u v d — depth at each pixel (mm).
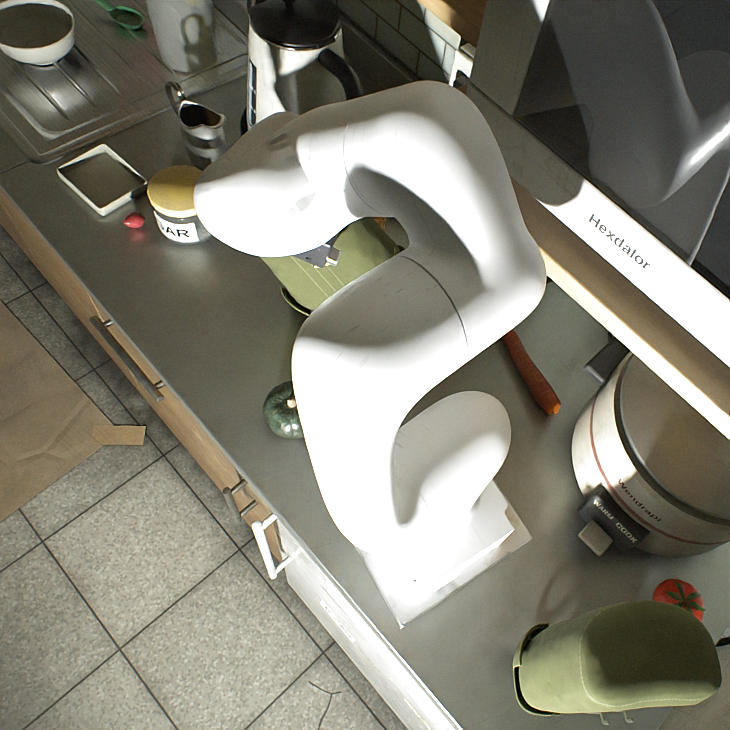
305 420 411
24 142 973
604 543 783
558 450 884
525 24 419
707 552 850
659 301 471
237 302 910
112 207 939
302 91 916
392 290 379
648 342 477
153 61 1105
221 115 935
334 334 364
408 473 530
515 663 685
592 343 976
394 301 375
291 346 891
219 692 1411
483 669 740
